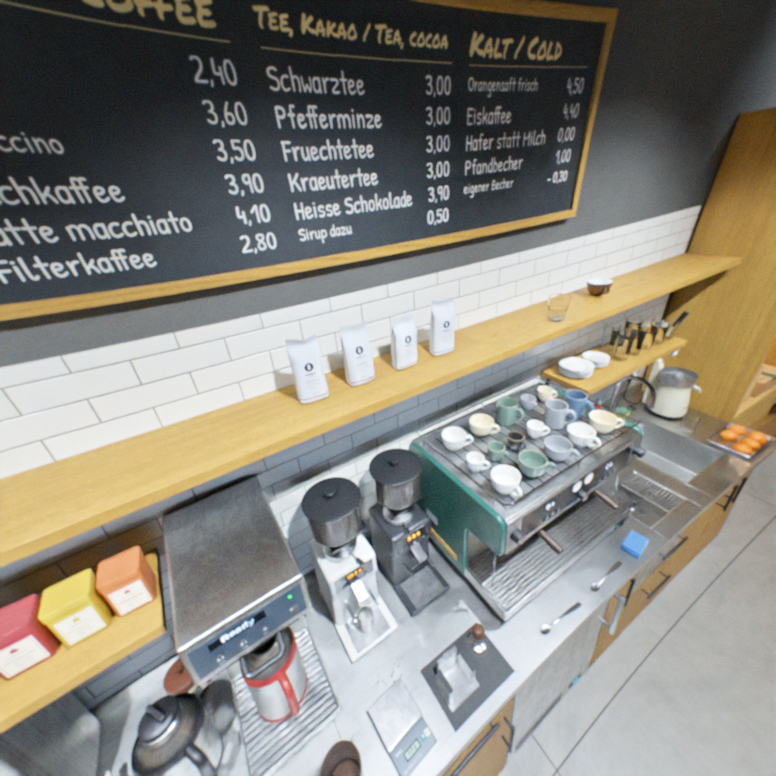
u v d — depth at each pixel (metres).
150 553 1.094
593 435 1.357
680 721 1.864
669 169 1.786
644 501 1.850
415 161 1.063
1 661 0.841
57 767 0.984
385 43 0.914
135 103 0.728
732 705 1.915
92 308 0.822
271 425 0.954
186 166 0.796
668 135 1.680
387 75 0.941
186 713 1.012
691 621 2.207
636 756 1.770
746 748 1.802
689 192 1.959
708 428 2.225
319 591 1.471
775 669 2.035
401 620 1.388
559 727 1.843
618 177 1.613
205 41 0.749
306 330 1.093
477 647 1.287
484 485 1.263
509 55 1.101
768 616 2.234
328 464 1.344
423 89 1.001
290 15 0.803
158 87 0.737
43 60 0.663
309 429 0.932
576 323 1.413
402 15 0.914
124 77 0.711
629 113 1.495
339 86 0.893
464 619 1.379
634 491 1.854
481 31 1.031
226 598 0.837
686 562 2.314
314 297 1.076
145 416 0.952
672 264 1.990
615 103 1.433
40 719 0.971
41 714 0.979
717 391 2.296
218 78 0.776
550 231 1.517
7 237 0.710
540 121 1.249
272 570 0.884
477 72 1.066
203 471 0.823
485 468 1.302
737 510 2.825
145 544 1.088
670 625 2.190
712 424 2.254
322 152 0.923
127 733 1.200
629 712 1.886
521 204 1.344
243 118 0.818
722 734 1.834
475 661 1.266
